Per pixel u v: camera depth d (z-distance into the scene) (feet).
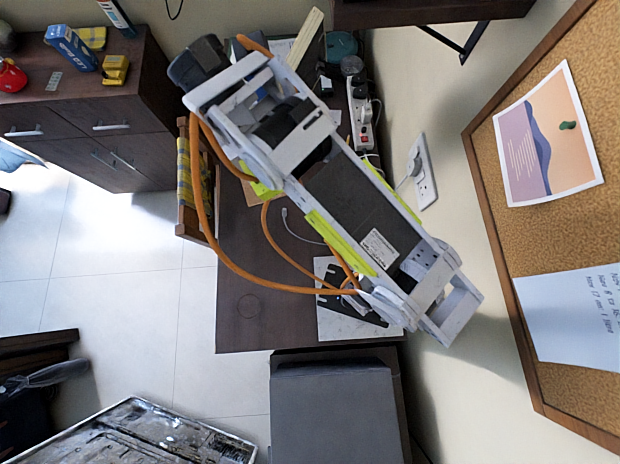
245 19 3.053
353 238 0.686
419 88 1.911
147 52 2.949
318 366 2.289
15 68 2.672
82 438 3.108
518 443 1.179
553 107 0.864
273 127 0.625
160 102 3.184
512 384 1.189
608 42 0.699
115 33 2.954
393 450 1.879
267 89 0.791
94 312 4.659
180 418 3.917
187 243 4.980
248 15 3.012
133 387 4.318
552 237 0.904
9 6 2.755
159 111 3.147
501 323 1.232
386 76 2.633
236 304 2.273
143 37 2.930
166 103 3.322
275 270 2.349
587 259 0.794
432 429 2.134
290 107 0.644
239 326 2.223
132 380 4.347
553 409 0.938
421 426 2.379
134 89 2.731
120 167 4.105
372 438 1.902
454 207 1.562
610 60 0.697
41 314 4.666
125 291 4.752
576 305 0.833
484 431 1.428
